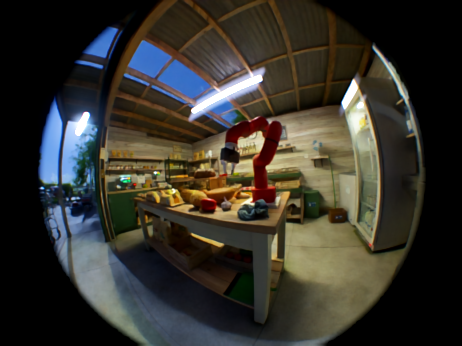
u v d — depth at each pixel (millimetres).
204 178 1001
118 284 571
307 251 1091
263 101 2248
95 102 1217
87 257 701
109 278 587
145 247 1366
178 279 856
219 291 595
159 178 3105
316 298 484
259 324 403
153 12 223
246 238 469
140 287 644
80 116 1198
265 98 1954
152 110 2138
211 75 1503
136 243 1434
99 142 1451
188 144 4139
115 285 541
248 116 2723
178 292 693
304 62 1155
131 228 1888
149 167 2862
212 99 1856
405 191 422
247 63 1242
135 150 2528
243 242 477
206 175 1051
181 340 255
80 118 1211
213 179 1023
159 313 437
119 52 442
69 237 852
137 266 927
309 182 2311
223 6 465
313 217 1966
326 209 2094
